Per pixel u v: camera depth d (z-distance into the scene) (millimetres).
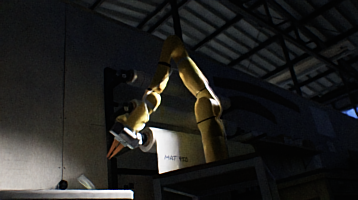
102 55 2289
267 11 5059
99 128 2023
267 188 988
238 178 1350
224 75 3310
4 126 1641
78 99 2005
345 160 4620
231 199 2597
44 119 1801
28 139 1696
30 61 1888
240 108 3248
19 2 2002
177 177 1101
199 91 1467
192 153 1885
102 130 2032
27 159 1651
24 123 1716
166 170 1697
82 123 1955
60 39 2098
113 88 2234
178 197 2230
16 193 961
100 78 2192
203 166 1083
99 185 1864
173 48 1587
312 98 7387
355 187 2542
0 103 1674
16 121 1692
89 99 2061
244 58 6798
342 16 5977
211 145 1291
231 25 5910
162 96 2541
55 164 1739
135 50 2546
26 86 1808
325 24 6146
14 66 1809
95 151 1937
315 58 6069
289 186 2377
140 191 2039
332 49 5849
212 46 6682
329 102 8551
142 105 1490
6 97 1708
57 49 2051
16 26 1919
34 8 2059
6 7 1926
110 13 5418
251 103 3439
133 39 2584
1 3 1914
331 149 4428
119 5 5274
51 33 2069
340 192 2318
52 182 1690
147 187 2088
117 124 1426
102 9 5309
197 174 1081
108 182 1813
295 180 2345
